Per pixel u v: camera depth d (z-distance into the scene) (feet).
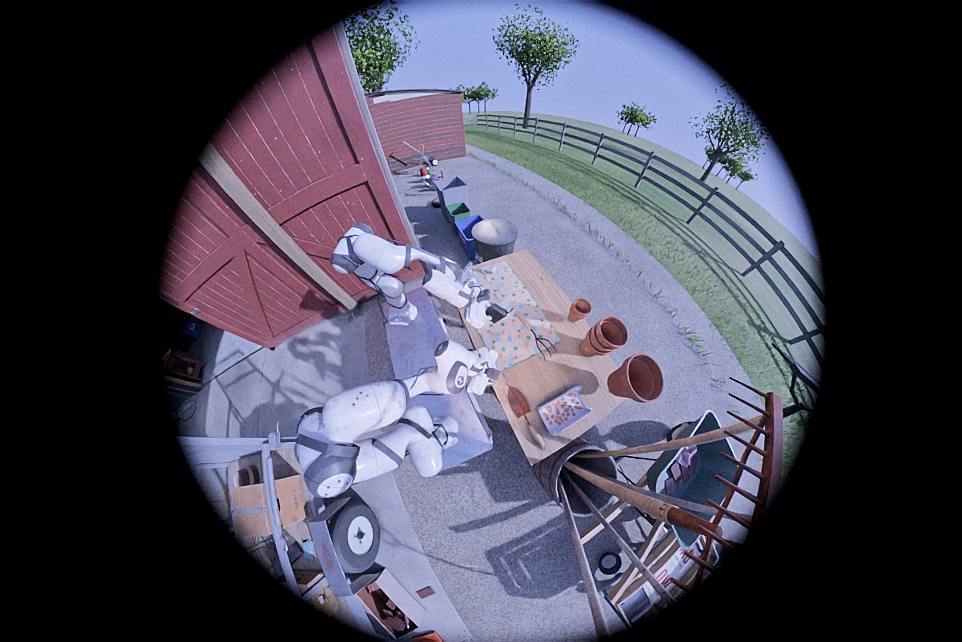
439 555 2.569
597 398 2.400
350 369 5.006
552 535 2.831
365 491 3.265
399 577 2.111
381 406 1.030
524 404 2.353
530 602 1.838
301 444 0.674
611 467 2.311
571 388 2.472
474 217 7.255
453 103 11.697
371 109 9.318
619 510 2.078
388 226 4.559
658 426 3.978
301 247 3.456
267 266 3.128
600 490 2.300
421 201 10.604
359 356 5.242
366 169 2.980
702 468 2.314
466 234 7.821
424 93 9.990
